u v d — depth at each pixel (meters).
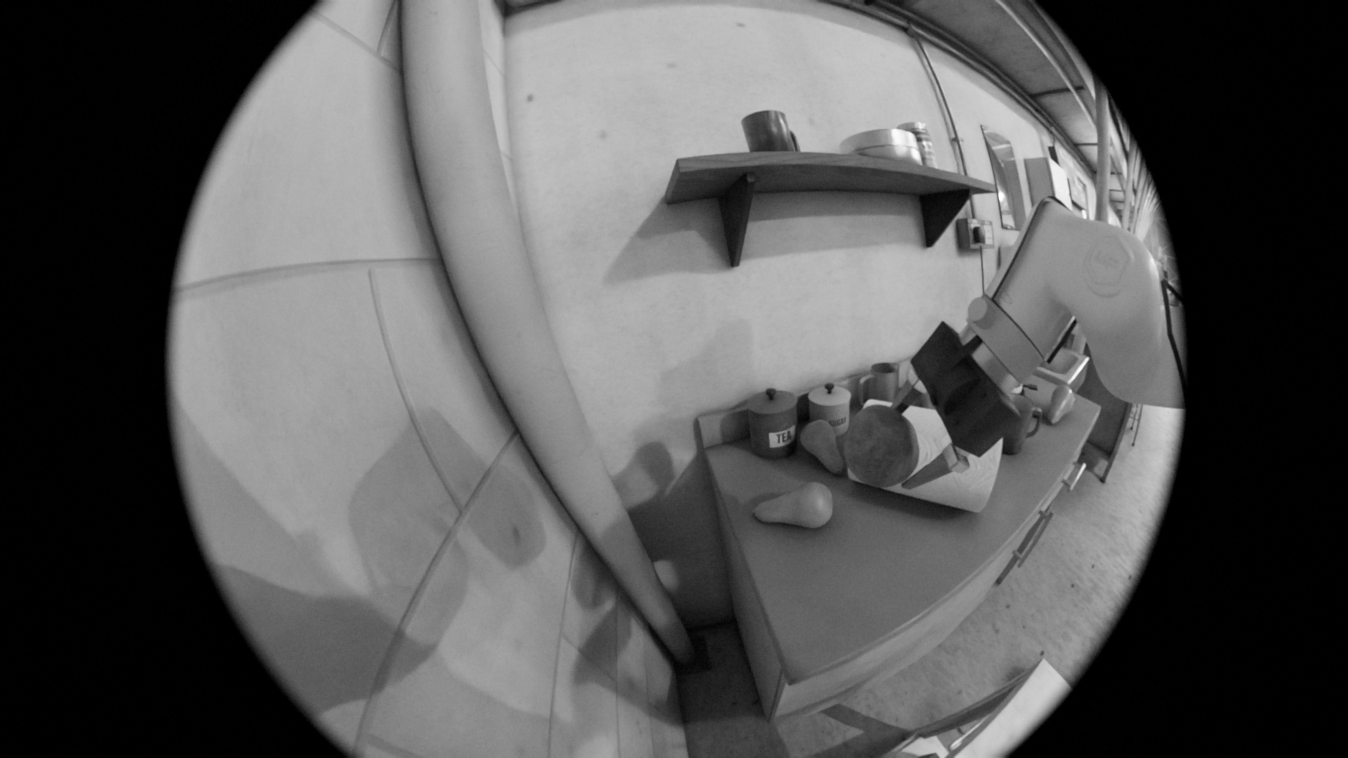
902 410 0.260
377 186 0.149
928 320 0.680
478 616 0.175
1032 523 0.296
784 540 0.389
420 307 0.220
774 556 0.367
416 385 0.202
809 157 0.356
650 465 0.694
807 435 0.541
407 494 0.160
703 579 0.843
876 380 0.599
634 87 0.461
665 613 0.630
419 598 0.126
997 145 0.523
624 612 0.556
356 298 0.140
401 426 0.174
